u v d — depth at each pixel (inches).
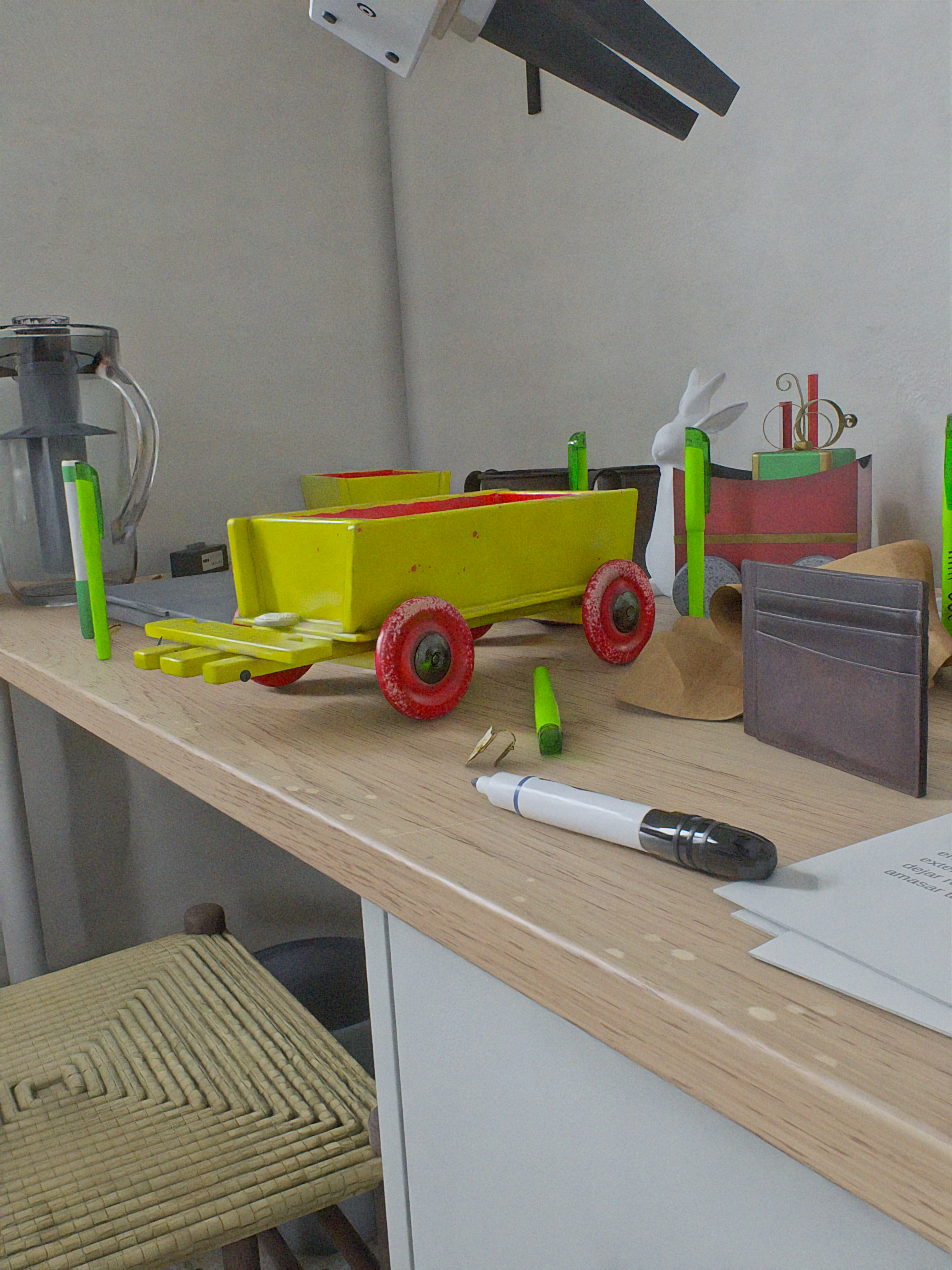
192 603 33.96
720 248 40.56
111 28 48.28
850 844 14.82
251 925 57.36
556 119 46.50
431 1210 17.88
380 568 21.84
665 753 19.31
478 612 23.73
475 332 53.26
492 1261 16.52
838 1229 10.86
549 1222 15.08
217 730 22.61
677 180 41.71
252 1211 26.12
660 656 22.91
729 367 41.06
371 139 56.06
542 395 49.95
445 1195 17.41
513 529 24.22
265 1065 31.50
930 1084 9.51
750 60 38.27
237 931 56.94
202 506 53.20
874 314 35.91
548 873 14.44
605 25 15.43
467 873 14.59
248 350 53.61
